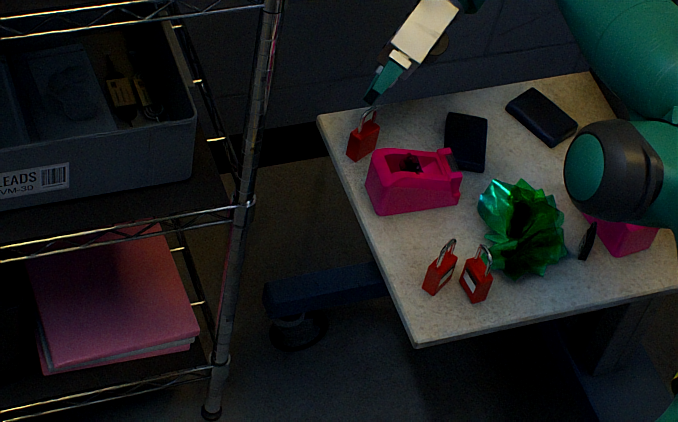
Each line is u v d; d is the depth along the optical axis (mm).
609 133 1454
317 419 2358
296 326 2354
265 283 2292
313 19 2411
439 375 2445
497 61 2666
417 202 1833
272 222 2595
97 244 1869
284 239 2576
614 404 2243
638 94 1498
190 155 1871
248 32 2384
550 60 2718
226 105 2509
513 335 2518
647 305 2140
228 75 2450
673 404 1343
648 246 1861
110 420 2303
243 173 1857
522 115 1962
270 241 2568
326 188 2662
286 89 2529
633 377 2279
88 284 2218
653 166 1426
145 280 2237
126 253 2264
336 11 2415
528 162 1929
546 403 2442
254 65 1711
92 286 2217
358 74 2562
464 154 1899
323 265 2552
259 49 1686
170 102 1939
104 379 2161
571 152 1485
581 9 1567
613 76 1529
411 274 1786
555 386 2466
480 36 2593
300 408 2367
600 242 1862
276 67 2475
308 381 2400
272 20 1647
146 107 1953
